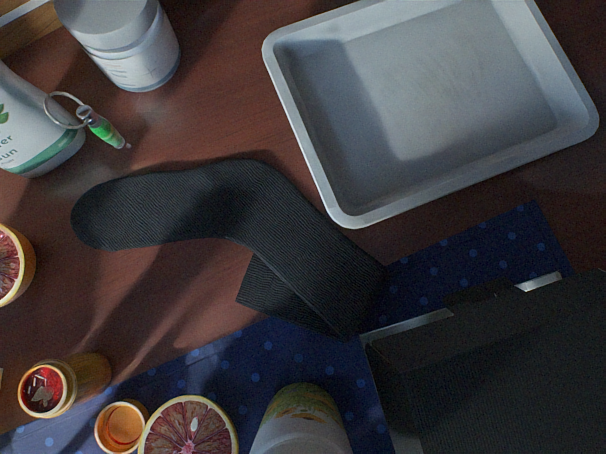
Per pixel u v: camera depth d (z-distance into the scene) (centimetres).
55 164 35.2
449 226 34.8
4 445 31.5
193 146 36.3
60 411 26.8
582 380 22.2
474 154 35.7
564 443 22.3
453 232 34.8
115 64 32.4
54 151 33.7
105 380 31.3
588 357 22.2
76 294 33.9
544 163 35.9
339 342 32.9
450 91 36.9
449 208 35.1
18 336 33.2
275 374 32.5
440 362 21.6
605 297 22.6
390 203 32.7
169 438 28.2
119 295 33.8
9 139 29.6
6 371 32.7
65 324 33.4
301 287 33.3
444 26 38.1
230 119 36.7
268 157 36.1
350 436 31.6
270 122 36.7
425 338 23.9
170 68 36.1
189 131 36.5
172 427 28.4
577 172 35.7
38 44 38.3
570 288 24.6
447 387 21.7
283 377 32.4
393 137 36.1
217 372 32.5
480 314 24.7
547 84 36.5
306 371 32.5
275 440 19.2
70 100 37.2
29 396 26.8
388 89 36.9
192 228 34.1
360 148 35.9
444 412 21.7
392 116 36.4
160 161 36.0
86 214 34.7
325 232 34.5
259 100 37.1
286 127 36.6
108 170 35.9
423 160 35.7
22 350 33.0
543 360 22.0
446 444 21.8
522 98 36.7
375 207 33.3
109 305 33.7
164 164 36.0
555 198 35.3
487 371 21.8
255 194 35.1
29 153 32.0
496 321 23.5
